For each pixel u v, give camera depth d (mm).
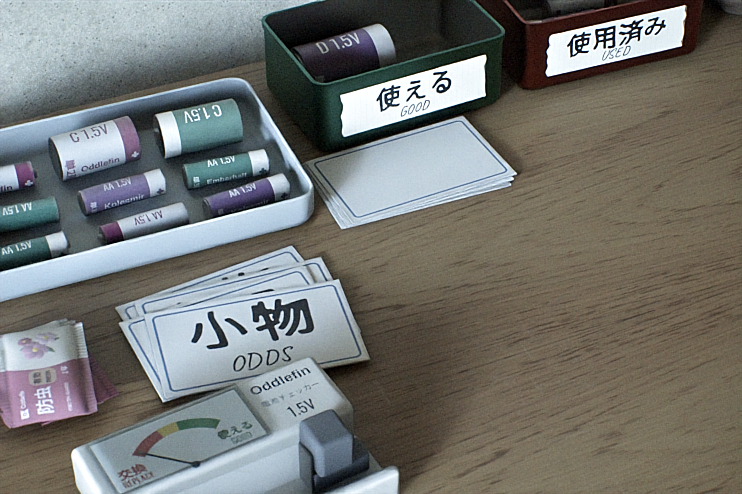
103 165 1062
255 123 1111
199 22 1198
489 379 931
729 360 941
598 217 1041
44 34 1152
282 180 1040
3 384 913
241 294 981
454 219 1040
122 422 907
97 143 1055
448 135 1102
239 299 976
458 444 893
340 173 1071
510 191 1061
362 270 1003
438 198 1052
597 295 984
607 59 1152
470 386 926
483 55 1103
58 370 915
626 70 1166
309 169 1076
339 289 982
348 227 1034
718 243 1020
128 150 1063
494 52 1106
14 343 933
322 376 890
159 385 923
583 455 886
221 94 1124
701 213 1043
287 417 867
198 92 1116
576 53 1139
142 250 996
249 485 854
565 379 930
